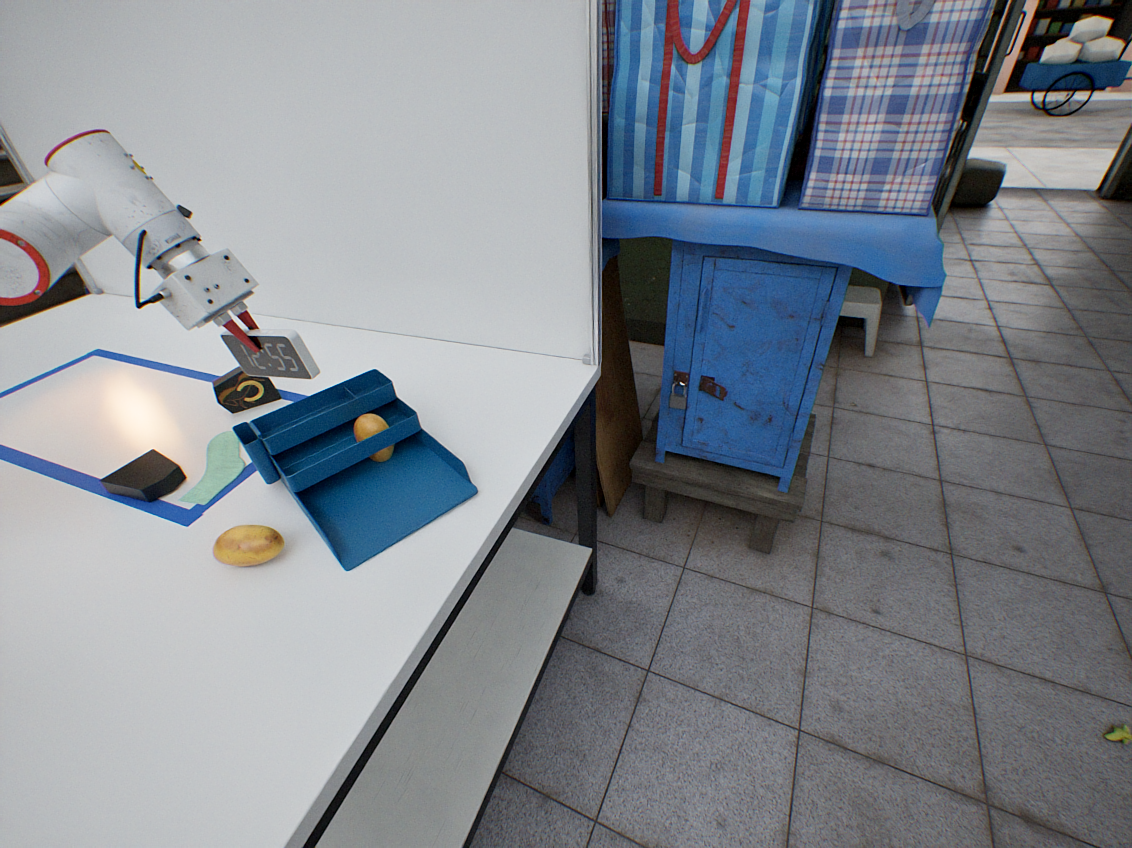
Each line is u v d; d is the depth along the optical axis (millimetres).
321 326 1487
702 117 1146
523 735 1371
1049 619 1552
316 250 1355
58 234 593
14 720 621
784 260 1250
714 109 1127
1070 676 1416
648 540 1879
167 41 1166
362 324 1448
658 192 1269
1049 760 1260
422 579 755
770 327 1360
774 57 1039
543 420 1057
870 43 970
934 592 1646
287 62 1091
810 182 1133
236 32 1094
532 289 1188
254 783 553
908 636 1533
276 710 614
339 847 1001
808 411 1439
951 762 1268
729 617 1614
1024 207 4822
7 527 890
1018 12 2383
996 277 3580
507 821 1221
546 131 983
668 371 1555
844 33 974
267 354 746
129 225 630
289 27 1048
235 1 1057
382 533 821
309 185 1248
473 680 1252
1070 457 2106
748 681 1453
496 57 942
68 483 977
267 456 875
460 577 756
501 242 1149
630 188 1295
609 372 1847
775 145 1115
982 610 1587
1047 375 2587
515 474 929
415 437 1013
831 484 2057
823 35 1117
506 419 1067
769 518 1710
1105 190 4866
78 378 1313
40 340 1516
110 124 1365
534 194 1061
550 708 1423
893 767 1266
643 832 1190
